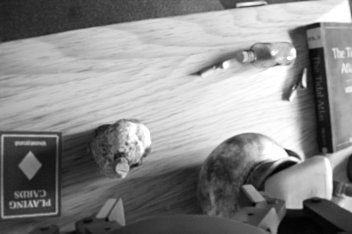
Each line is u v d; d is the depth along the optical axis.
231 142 0.411
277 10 0.556
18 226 0.348
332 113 0.585
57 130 0.371
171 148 0.449
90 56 0.391
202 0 1.436
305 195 0.368
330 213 0.127
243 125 0.515
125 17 1.251
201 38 0.474
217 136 0.489
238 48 0.510
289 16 0.573
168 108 0.446
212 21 0.484
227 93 0.498
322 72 0.580
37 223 0.359
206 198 0.392
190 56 0.464
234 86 0.506
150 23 0.431
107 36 0.401
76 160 0.382
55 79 0.370
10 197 0.327
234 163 0.395
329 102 0.581
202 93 0.475
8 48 0.342
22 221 0.350
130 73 0.417
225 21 0.496
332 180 0.611
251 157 0.402
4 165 0.324
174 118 0.451
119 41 0.409
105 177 0.401
